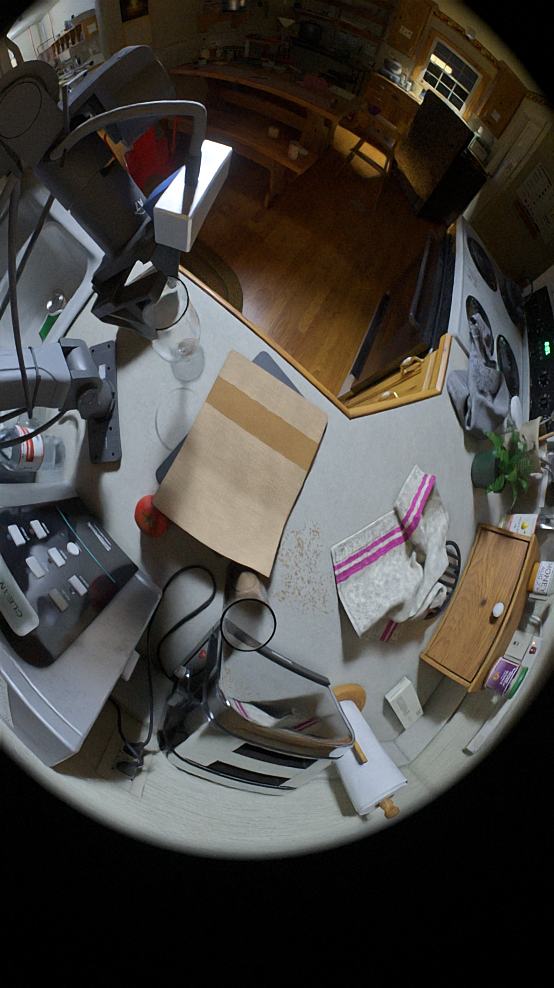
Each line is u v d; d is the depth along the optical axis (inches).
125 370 16.71
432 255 31.76
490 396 17.55
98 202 5.16
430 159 54.98
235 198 66.50
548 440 12.26
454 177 50.66
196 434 15.86
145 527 12.79
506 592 8.48
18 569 5.23
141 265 18.64
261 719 6.23
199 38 44.49
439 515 15.63
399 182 78.98
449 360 19.32
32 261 20.00
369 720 10.84
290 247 63.53
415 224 73.90
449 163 46.68
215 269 59.76
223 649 10.15
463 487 16.68
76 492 14.52
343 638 13.56
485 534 14.33
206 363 17.26
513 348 21.53
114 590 9.69
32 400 8.64
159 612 13.31
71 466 14.87
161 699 9.49
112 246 6.35
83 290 17.34
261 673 9.82
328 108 40.67
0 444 6.90
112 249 6.44
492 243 51.40
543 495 10.97
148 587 12.63
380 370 34.88
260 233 63.83
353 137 85.64
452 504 16.28
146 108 2.86
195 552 14.56
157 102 2.86
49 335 16.29
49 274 23.56
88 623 6.51
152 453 15.70
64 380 9.73
